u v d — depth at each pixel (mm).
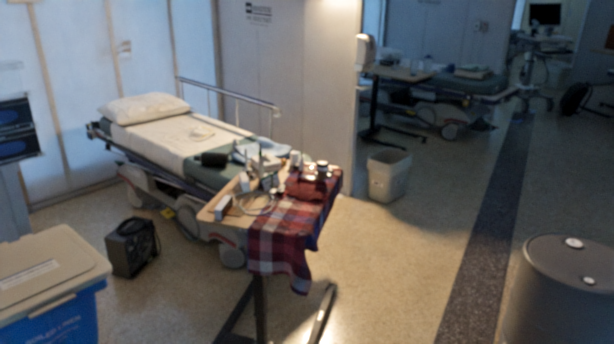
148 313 2729
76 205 3906
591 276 1937
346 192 4107
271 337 2568
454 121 5312
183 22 4338
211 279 3027
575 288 1867
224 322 2670
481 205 4000
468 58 6144
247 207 2119
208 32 4576
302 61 3994
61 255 1740
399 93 6110
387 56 5935
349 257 3272
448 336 2593
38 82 3561
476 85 5002
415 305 2823
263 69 4370
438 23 6283
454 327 2657
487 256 3305
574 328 1926
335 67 3767
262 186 2327
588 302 1875
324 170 2331
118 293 2888
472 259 3269
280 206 2138
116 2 3822
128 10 3917
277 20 4054
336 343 2534
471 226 3679
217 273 3085
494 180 4464
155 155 3228
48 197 3874
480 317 2735
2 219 2286
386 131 5713
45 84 3601
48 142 3749
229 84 4799
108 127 3663
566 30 9865
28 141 1922
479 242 3470
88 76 3832
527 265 2078
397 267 3172
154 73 4271
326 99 3940
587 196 4182
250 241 1973
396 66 5246
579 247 2131
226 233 2964
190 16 4375
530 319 2055
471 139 5494
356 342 2543
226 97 4902
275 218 2038
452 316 2740
